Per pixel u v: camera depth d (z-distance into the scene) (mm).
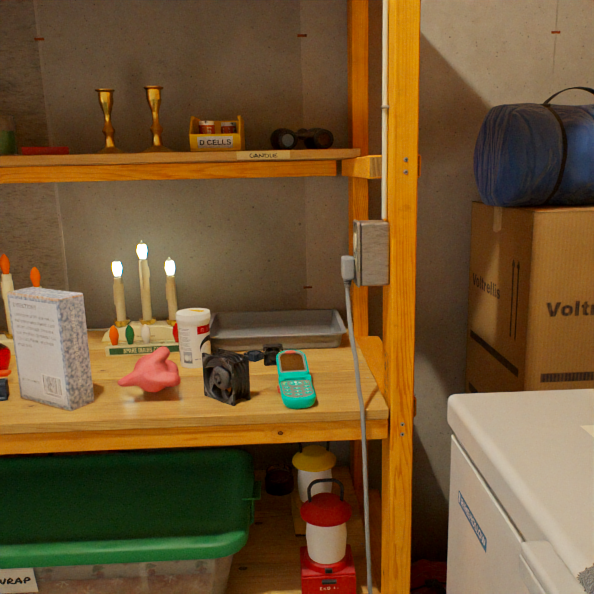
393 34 881
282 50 1440
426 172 1519
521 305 1220
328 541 1141
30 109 1442
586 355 1215
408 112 898
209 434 1001
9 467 1383
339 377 1155
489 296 1406
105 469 1363
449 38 1452
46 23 1403
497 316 1360
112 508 1204
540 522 614
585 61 1478
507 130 1209
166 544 1073
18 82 1428
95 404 1048
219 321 1524
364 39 1355
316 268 1559
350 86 1401
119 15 1406
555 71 1480
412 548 1753
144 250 1407
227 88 1453
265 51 1438
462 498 900
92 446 996
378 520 1454
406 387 994
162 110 1457
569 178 1216
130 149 1473
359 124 1395
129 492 1263
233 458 1402
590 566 535
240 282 1558
